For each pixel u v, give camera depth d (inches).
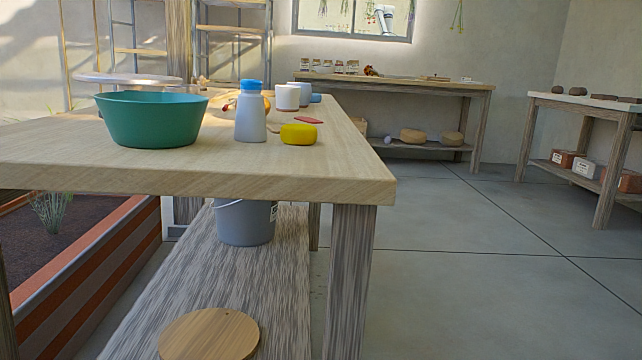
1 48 152.46
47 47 153.18
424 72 162.87
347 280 24.77
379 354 54.37
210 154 25.08
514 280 76.31
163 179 21.66
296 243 65.22
